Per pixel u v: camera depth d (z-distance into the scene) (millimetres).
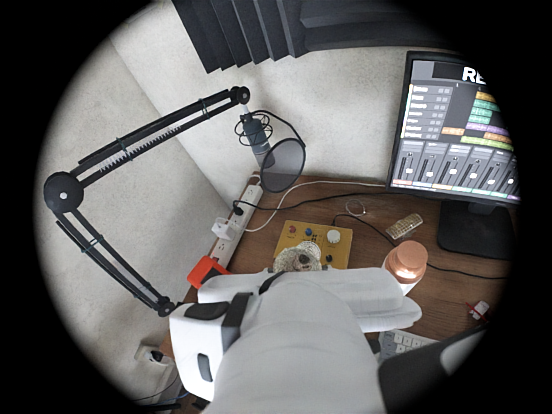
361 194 667
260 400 56
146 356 832
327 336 90
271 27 400
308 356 78
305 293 128
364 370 72
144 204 810
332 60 450
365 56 418
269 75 533
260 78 548
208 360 120
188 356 127
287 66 497
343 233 553
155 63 604
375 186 674
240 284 217
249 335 97
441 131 342
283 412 50
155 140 348
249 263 631
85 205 611
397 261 342
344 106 535
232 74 564
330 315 107
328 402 54
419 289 471
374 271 220
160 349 540
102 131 622
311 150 702
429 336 409
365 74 449
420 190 474
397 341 402
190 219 1047
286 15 364
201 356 120
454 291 444
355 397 57
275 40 422
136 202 777
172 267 982
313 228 585
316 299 122
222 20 409
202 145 885
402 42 344
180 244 1010
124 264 390
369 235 585
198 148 913
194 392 130
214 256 632
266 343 88
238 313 114
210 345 119
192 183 1024
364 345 96
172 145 886
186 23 434
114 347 733
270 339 90
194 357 125
